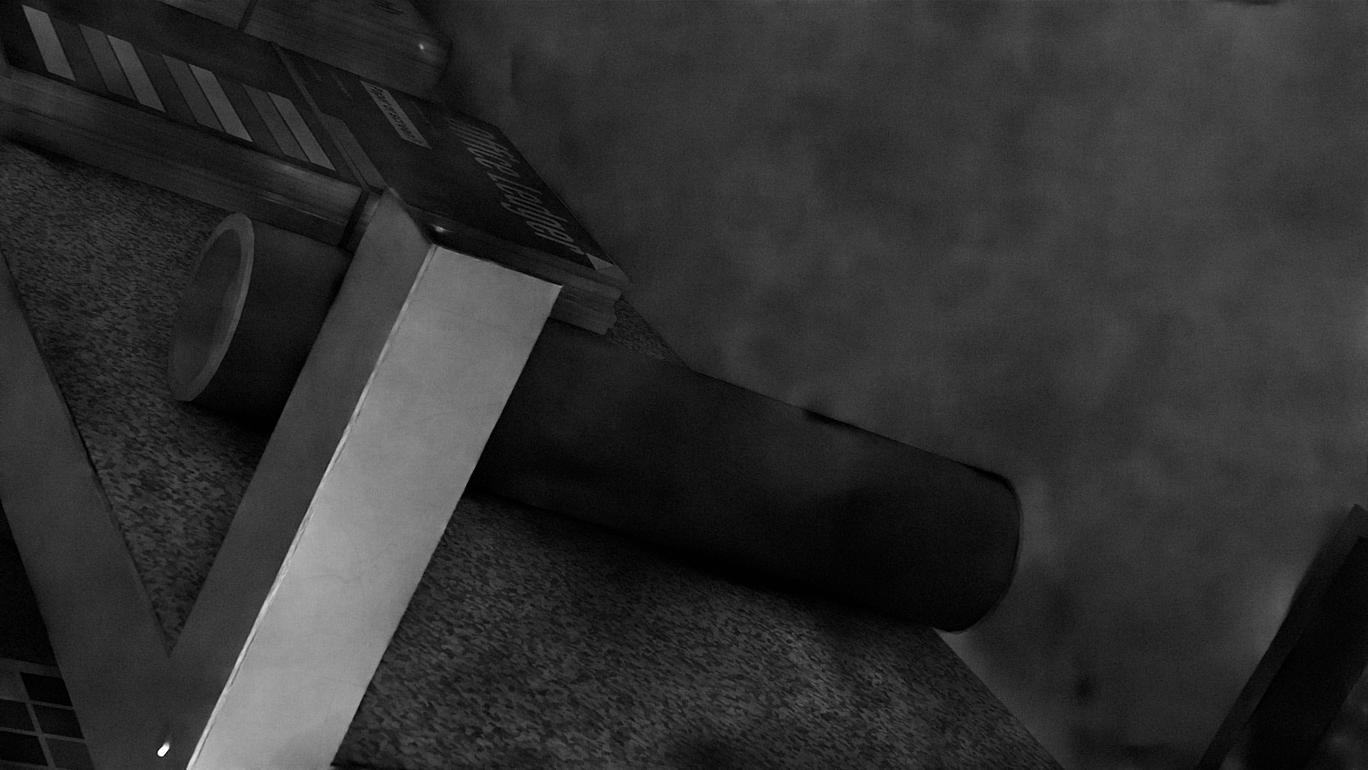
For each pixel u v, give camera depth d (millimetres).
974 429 960
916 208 1030
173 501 695
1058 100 969
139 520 673
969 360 974
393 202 561
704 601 820
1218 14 904
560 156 1308
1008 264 969
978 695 859
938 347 993
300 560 561
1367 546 712
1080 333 923
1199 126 897
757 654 796
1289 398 826
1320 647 724
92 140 956
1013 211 975
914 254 1022
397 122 1152
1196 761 818
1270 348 839
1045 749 842
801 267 1090
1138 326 897
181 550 667
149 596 634
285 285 748
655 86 1242
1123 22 948
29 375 757
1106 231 925
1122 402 894
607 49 1295
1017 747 828
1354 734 766
